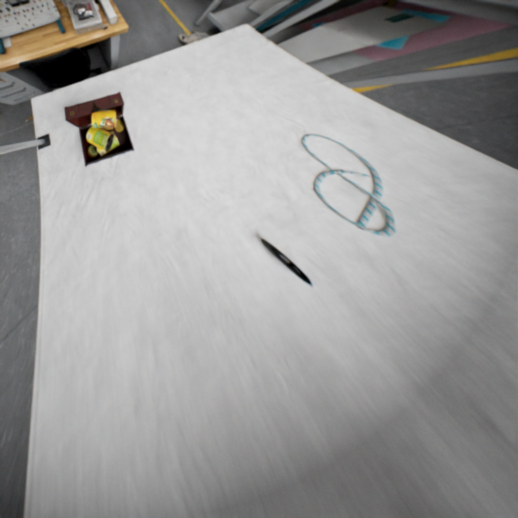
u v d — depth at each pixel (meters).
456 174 0.587
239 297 0.466
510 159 1.309
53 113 0.676
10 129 1.411
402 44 1.399
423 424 0.442
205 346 0.443
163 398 0.426
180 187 0.544
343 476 0.419
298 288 0.478
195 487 0.408
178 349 0.441
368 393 0.444
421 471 0.429
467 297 0.500
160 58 0.790
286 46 1.381
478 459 0.439
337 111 0.654
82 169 0.575
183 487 0.408
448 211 0.553
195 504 0.405
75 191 0.547
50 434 0.423
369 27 1.197
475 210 0.558
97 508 0.406
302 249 0.502
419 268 0.509
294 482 0.414
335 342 0.458
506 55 1.574
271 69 0.737
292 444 0.422
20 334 0.986
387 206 0.538
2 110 1.496
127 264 0.479
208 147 0.597
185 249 0.489
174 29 1.892
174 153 0.589
